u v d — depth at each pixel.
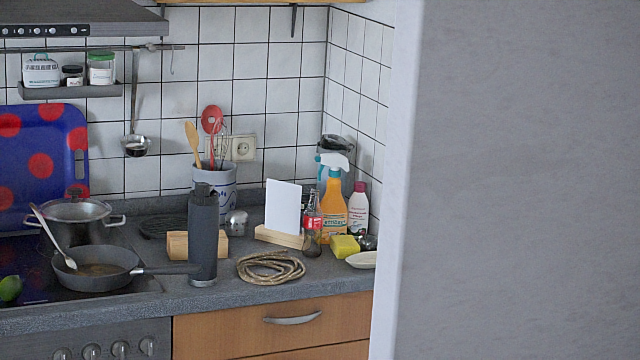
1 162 2.638
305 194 2.999
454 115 0.794
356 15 2.761
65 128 2.683
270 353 2.487
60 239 2.473
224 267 2.509
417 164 0.793
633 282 0.929
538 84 0.819
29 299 2.253
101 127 2.737
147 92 2.761
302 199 2.956
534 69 0.813
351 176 2.858
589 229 0.888
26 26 2.096
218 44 2.807
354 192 2.727
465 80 0.789
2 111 2.602
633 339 0.951
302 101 2.964
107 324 2.278
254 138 2.925
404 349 0.841
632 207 0.901
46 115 2.651
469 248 0.839
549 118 0.834
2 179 2.645
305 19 2.892
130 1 2.279
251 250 2.629
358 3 2.754
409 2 0.769
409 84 0.778
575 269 0.894
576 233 0.883
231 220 2.706
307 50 2.923
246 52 2.847
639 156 0.887
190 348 2.385
